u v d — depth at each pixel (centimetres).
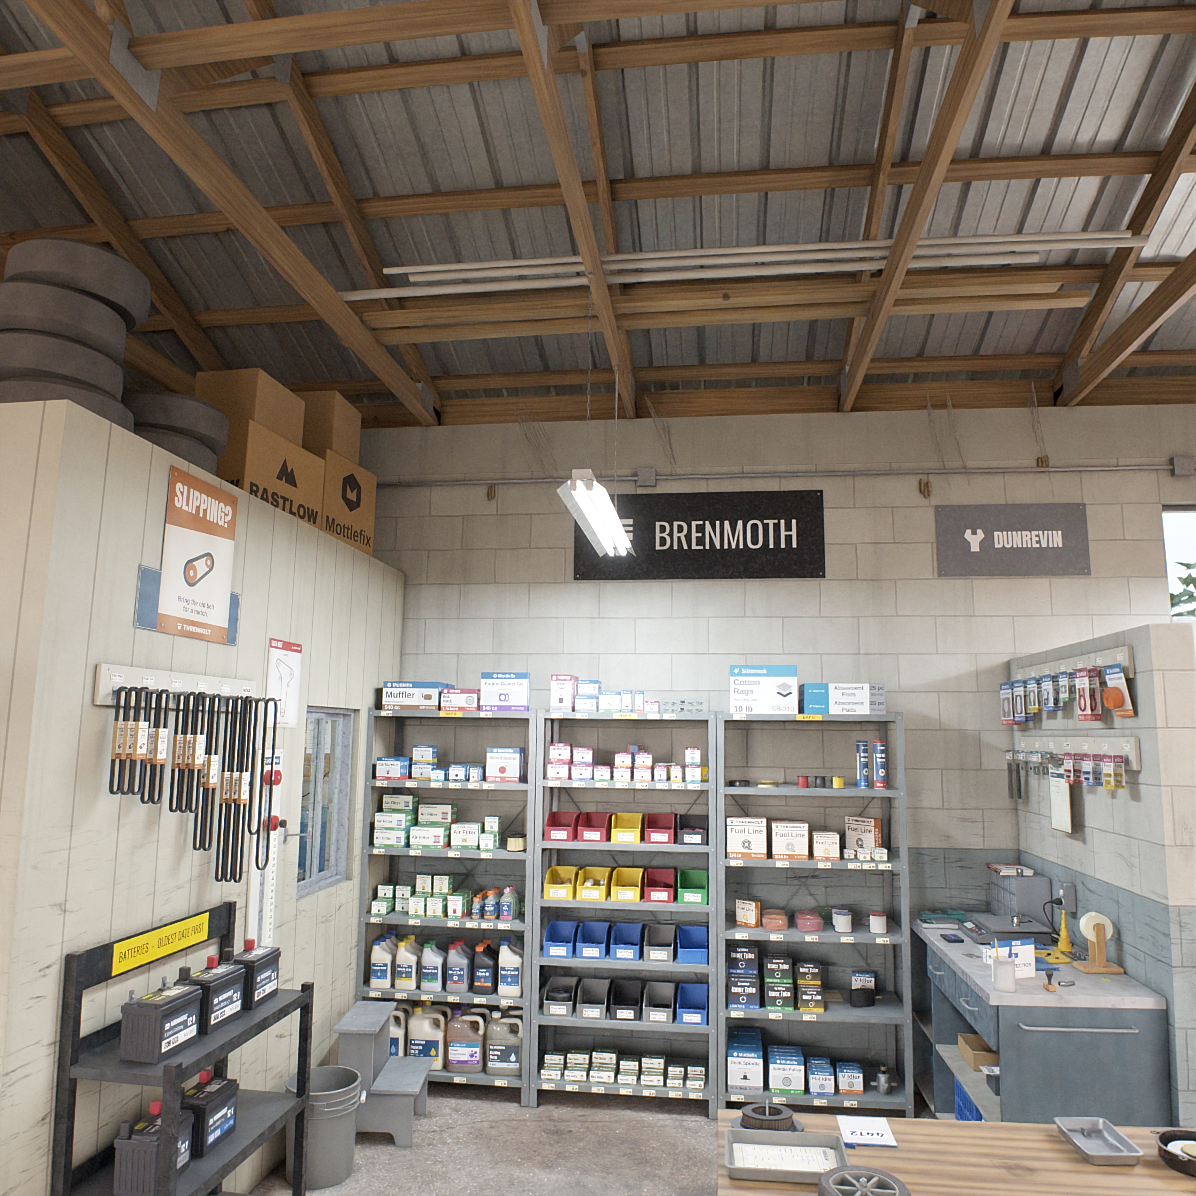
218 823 307.5
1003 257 355.3
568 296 458.6
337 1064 409.7
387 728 480.6
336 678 416.3
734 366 501.2
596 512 362.1
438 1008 446.6
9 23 342.1
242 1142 266.5
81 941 243.6
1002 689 442.9
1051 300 387.0
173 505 289.2
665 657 483.1
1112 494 465.0
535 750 439.4
